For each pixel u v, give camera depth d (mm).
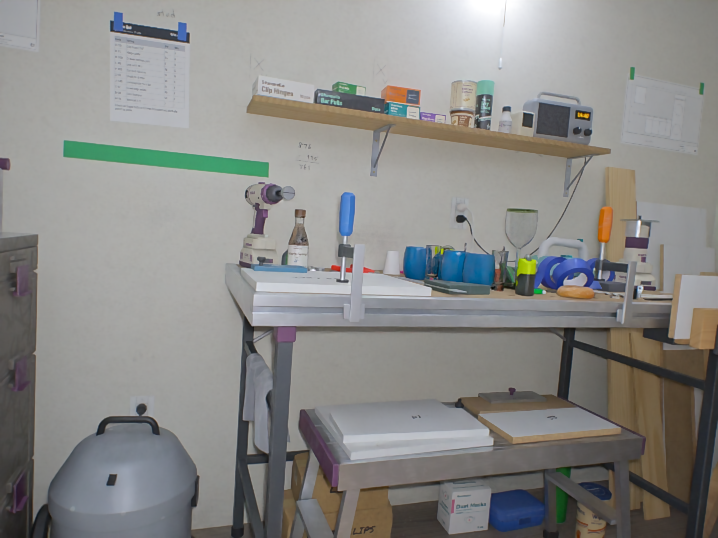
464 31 1785
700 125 2182
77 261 1465
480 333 1929
